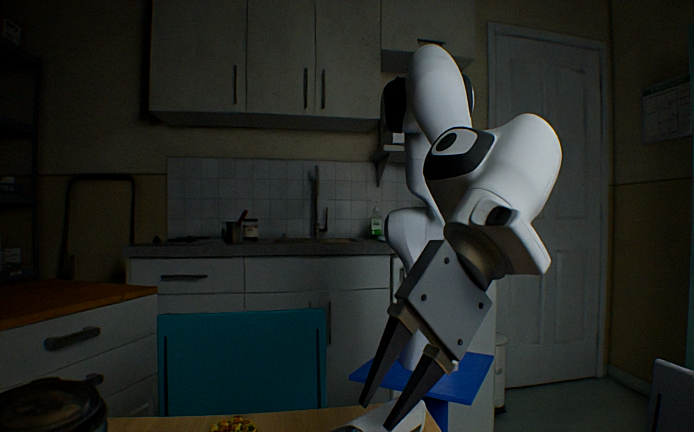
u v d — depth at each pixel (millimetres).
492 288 1939
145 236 2185
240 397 853
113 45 2107
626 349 2650
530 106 2633
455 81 678
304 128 2321
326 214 2307
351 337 1849
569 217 2731
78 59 2069
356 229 2414
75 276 2111
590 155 2737
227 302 1734
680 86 2176
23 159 2025
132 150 2154
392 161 2413
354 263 1840
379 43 2088
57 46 2039
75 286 1366
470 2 2181
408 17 2114
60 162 2072
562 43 2663
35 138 1983
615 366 2751
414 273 426
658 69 2339
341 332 1839
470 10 2183
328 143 2372
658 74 2342
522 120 485
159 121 2178
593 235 2763
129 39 2124
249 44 1958
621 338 2700
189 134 2214
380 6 2102
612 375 2768
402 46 2113
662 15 2272
